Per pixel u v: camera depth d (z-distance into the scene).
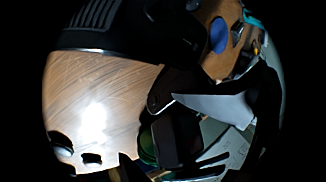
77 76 0.075
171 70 0.120
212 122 2.316
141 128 0.200
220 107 0.059
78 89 0.083
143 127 0.201
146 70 0.125
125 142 0.203
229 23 0.139
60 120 0.078
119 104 0.133
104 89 0.107
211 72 0.214
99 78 0.095
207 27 0.125
